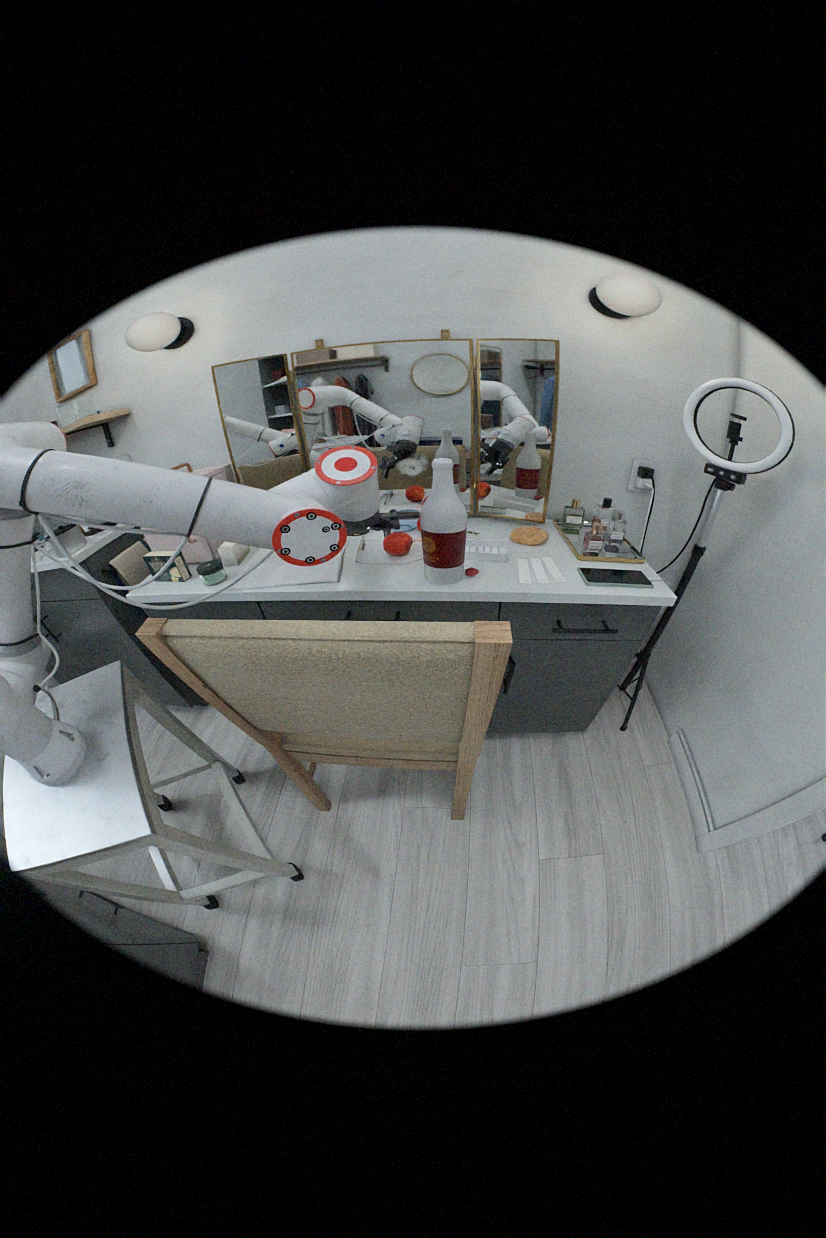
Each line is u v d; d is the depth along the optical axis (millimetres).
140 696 681
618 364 628
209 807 987
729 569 856
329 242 381
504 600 707
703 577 992
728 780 758
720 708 875
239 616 818
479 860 852
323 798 963
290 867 759
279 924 663
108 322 472
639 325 518
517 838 902
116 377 648
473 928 664
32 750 344
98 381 643
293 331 616
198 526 318
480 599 710
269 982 478
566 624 769
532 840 892
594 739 1179
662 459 819
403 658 386
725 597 884
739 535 789
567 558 803
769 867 609
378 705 488
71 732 438
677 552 1048
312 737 731
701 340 499
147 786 436
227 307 529
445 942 630
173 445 866
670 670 1193
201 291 466
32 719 358
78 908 373
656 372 621
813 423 392
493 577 737
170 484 280
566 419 780
